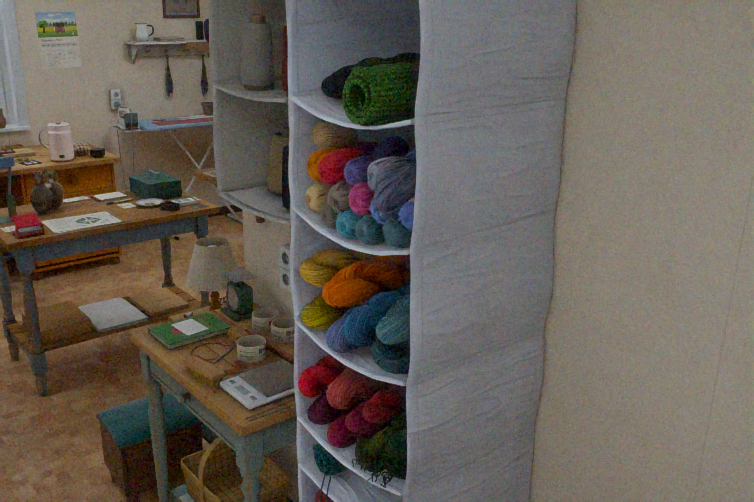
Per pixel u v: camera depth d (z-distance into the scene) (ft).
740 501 4.383
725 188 4.096
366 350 5.089
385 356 4.519
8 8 16.278
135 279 16.163
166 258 13.780
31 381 11.862
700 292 4.326
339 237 4.736
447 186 4.198
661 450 4.736
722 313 4.247
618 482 5.048
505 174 4.474
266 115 6.298
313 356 5.563
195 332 7.576
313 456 5.792
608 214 4.706
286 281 7.798
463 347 4.661
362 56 5.137
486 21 4.043
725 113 4.018
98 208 12.116
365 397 5.098
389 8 5.153
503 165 4.447
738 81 3.933
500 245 4.654
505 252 4.701
